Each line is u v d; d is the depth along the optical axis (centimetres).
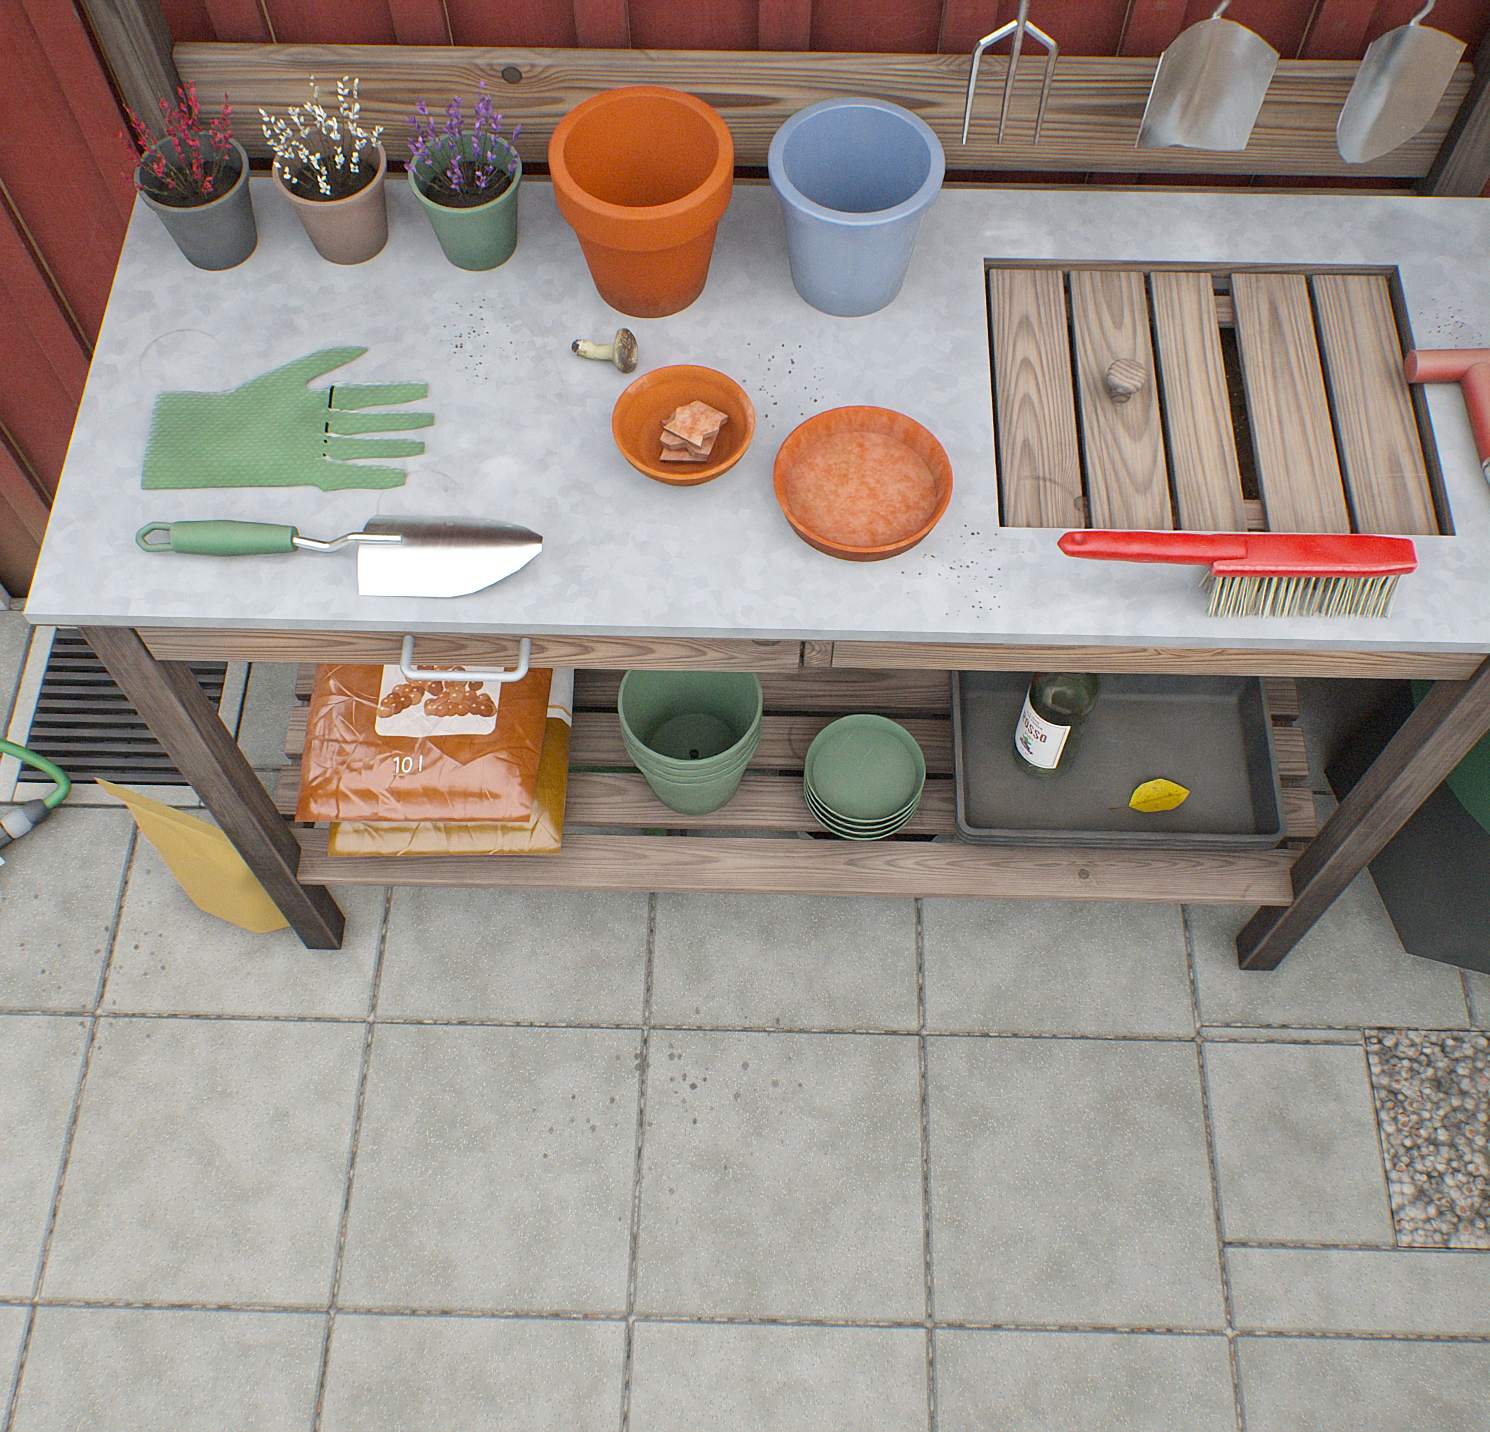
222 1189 196.5
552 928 212.1
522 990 208.2
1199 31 134.7
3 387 197.0
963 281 148.2
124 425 140.6
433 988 208.4
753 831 218.5
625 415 136.6
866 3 145.7
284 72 146.1
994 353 145.6
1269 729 189.7
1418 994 207.9
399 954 210.5
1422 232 150.9
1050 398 143.2
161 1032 205.6
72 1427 184.2
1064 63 144.3
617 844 191.6
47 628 233.3
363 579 132.1
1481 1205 195.9
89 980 208.8
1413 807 163.9
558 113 149.5
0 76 155.3
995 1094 201.8
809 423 137.3
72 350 187.3
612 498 137.0
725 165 134.4
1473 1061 204.3
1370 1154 198.4
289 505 136.7
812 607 131.9
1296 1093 201.9
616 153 142.2
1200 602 132.1
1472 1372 186.9
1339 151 144.6
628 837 192.0
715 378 137.5
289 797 194.4
